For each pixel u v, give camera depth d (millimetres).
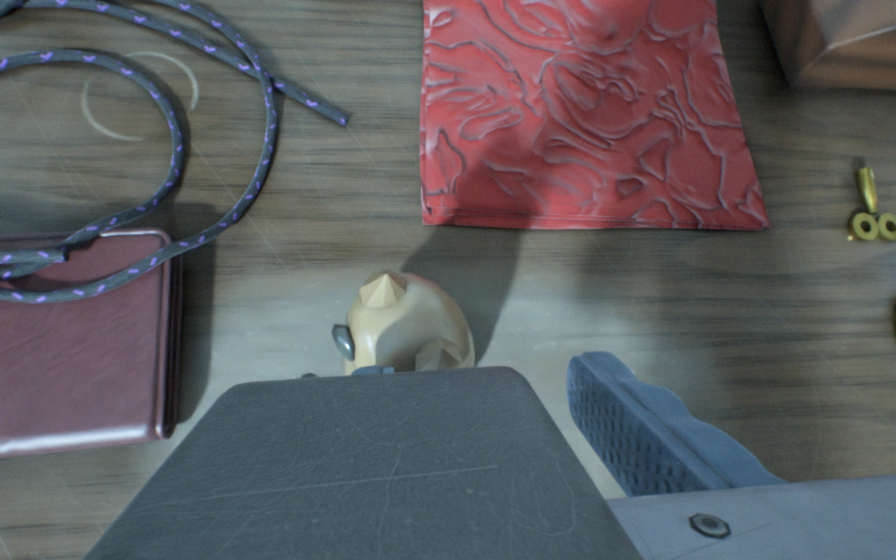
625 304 282
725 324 285
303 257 269
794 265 303
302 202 280
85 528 217
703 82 339
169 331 239
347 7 331
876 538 54
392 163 295
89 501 220
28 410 211
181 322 250
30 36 296
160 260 234
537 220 291
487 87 315
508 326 270
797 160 331
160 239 242
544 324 272
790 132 338
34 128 277
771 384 276
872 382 283
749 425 266
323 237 275
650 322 280
